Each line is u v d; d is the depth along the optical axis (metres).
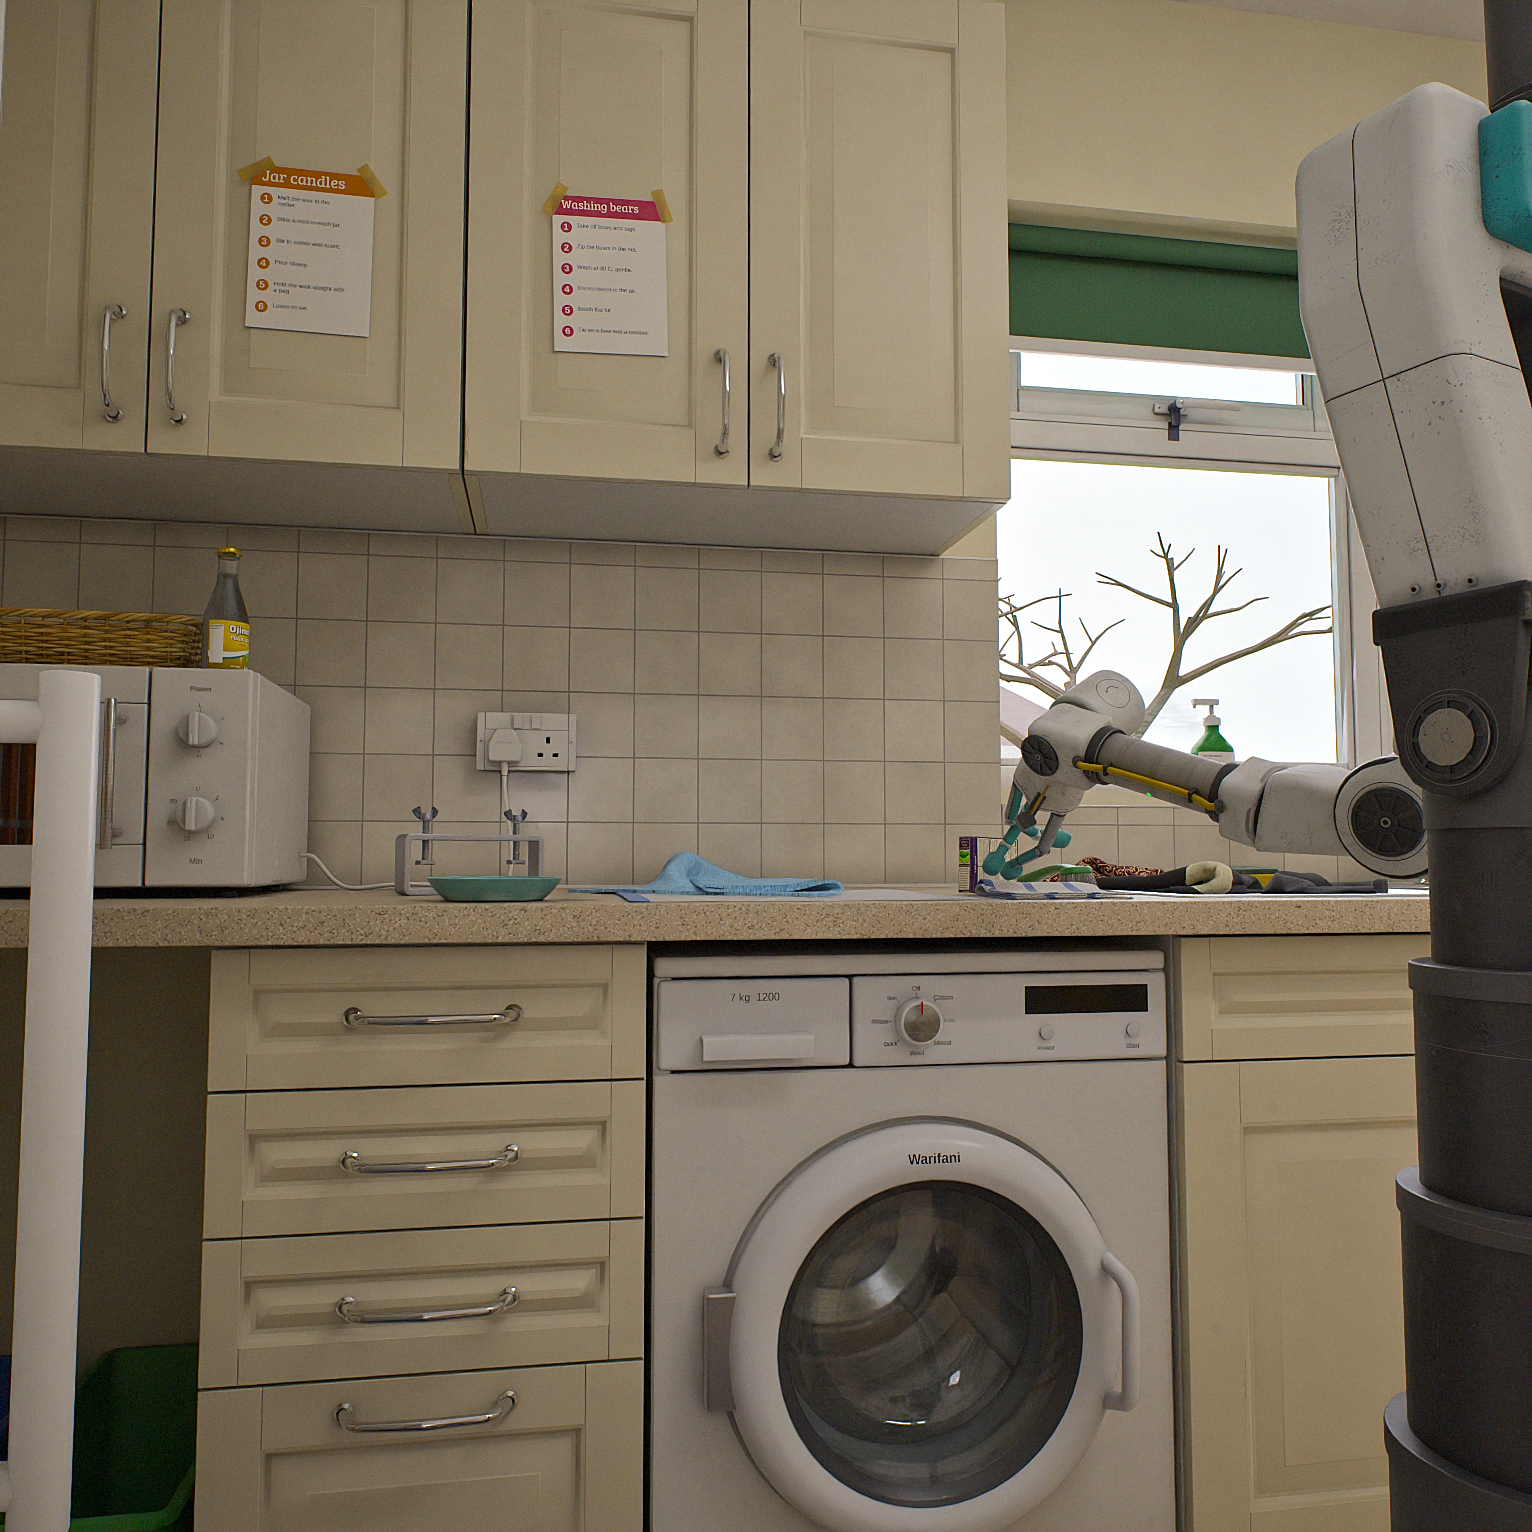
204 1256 1.198
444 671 1.834
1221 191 2.129
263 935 1.189
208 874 1.403
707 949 1.426
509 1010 1.246
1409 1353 0.695
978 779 1.971
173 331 1.458
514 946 1.269
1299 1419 1.388
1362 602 2.312
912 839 1.945
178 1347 1.635
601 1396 1.255
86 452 1.484
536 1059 1.266
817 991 1.336
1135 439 2.252
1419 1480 0.661
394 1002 1.250
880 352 1.660
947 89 1.710
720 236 1.629
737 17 1.654
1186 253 2.150
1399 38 2.214
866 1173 1.289
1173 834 2.024
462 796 1.827
